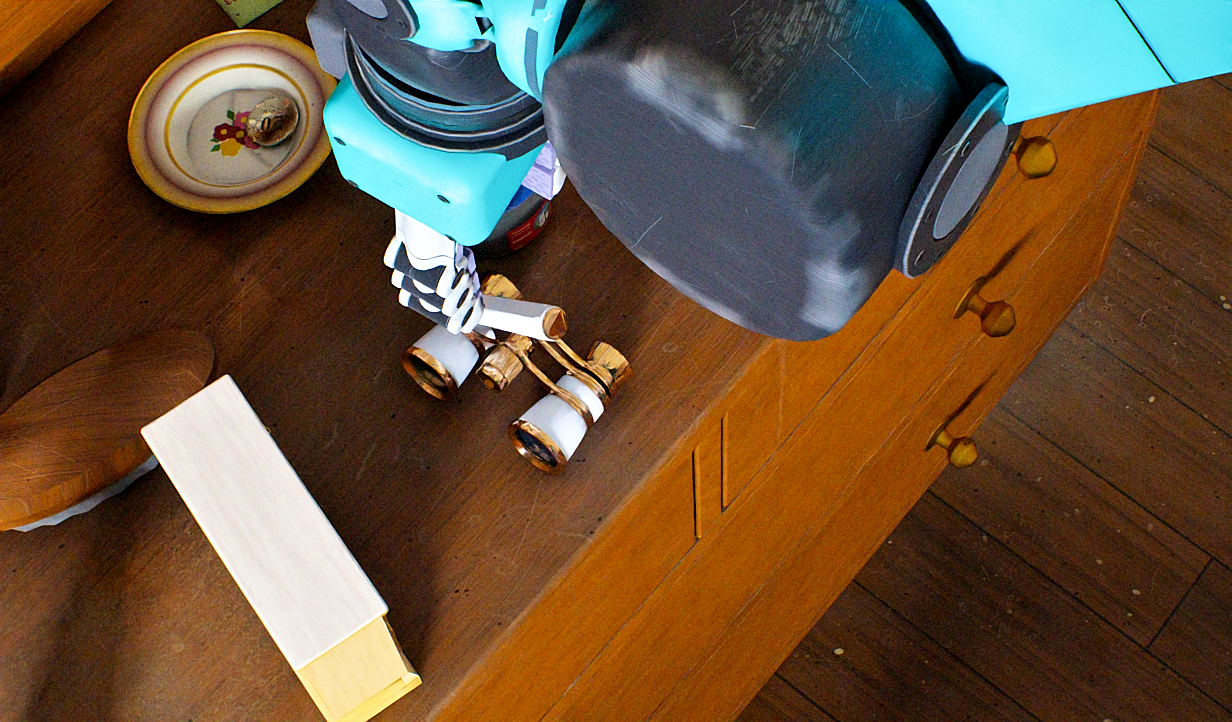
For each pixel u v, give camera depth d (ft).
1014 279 4.374
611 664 3.492
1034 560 5.416
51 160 3.159
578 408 2.806
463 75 1.561
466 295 2.127
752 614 4.209
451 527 2.821
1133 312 5.762
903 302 3.657
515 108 1.666
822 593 4.720
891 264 1.282
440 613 2.761
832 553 4.525
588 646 3.297
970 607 5.363
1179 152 6.015
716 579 3.752
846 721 5.232
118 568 2.817
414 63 1.564
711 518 3.450
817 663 5.313
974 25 1.222
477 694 2.953
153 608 2.785
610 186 1.350
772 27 1.200
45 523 2.835
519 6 1.318
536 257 3.023
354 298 3.006
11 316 3.025
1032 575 5.396
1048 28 1.173
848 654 5.320
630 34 1.219
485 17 1.392
